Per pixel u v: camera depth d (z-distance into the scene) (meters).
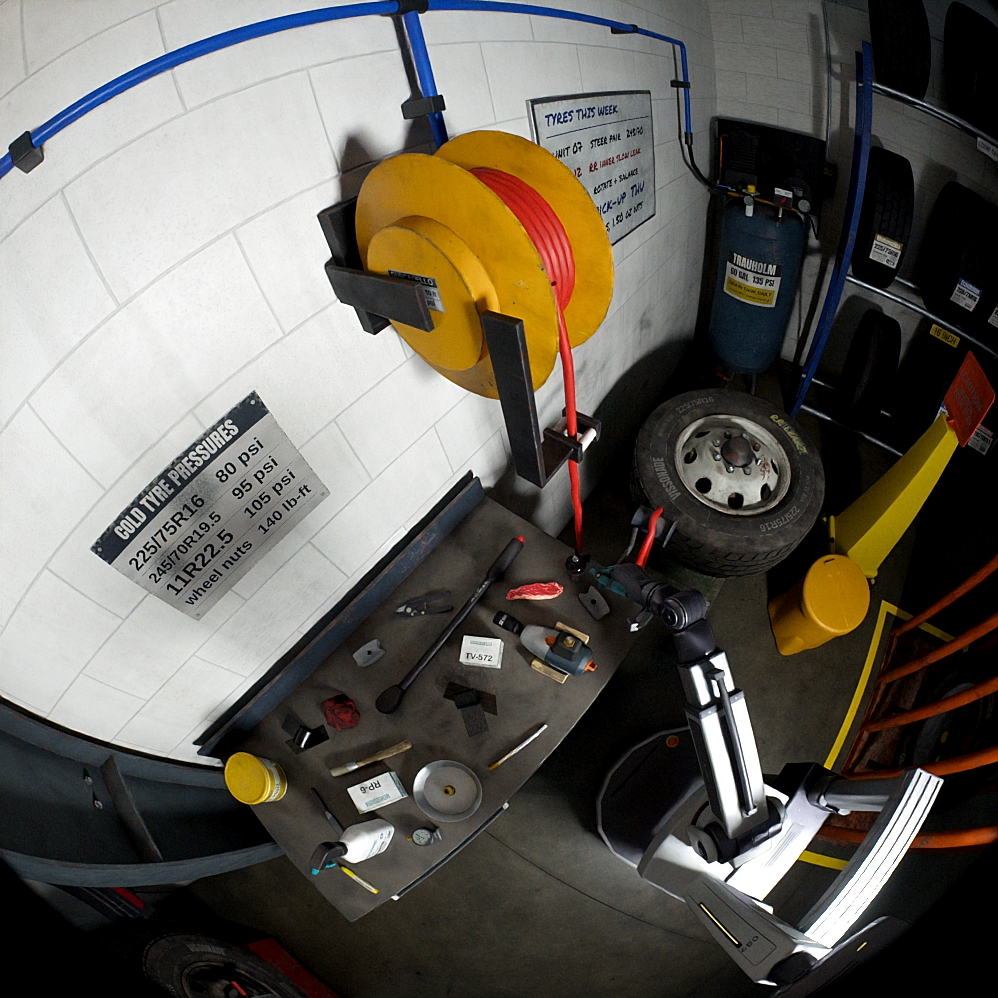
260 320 0.568
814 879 0.458
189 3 0.216
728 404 1.405
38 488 0.329
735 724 0.476
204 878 0.719
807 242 1.930
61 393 0.340
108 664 0.459
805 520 1.018
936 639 0.985
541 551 1.048
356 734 0.762
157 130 0.309
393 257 0.478
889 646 1.103
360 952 0.558
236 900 0.665
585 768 1.229
